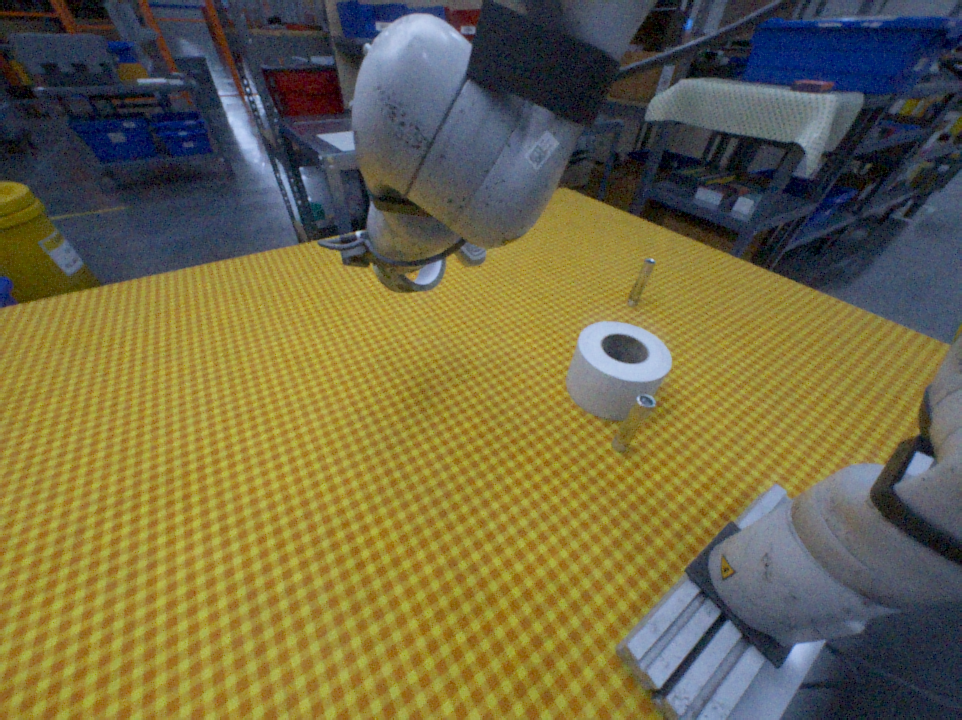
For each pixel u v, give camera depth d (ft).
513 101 0.479
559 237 3.723
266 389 2.063
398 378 2.155
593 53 0.398
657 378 1.732
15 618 1.247
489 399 2.049
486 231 0.558
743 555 1.119
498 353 2.346
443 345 2.392
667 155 9.670
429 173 0.494
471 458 1.762
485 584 1.360
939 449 0.671
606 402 1.870
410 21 0.427
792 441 1.885
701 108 4.889
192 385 2.072
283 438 1.820
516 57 0.419
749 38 21.068
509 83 0.436
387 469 1.706
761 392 2.144
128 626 1.239
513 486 1.658
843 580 0.848
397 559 1.417
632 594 1.348
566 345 2.424
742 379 2.222
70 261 6.258
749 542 1.108
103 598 1.297
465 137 0.462
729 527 1.395
